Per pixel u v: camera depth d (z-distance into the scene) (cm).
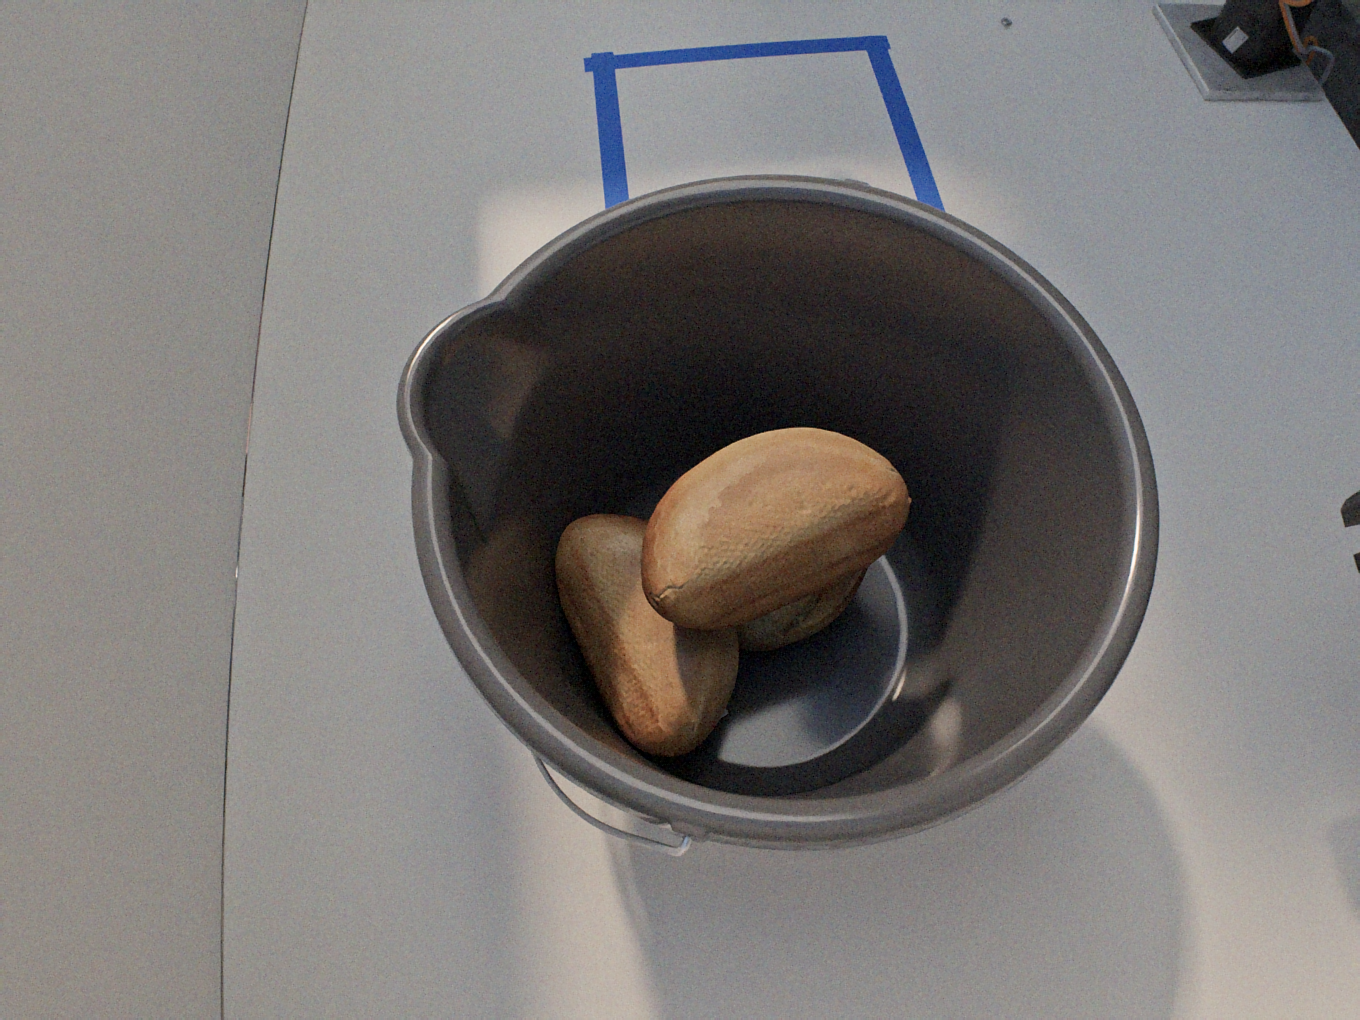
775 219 51.6
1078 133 85.2
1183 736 61.7
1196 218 80.9
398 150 85.1
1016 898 57.7
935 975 55.9
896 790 37.3
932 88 87.7
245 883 58.5
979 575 57.7
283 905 58.0
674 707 53.5
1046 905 57.5
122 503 52.4
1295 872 57.7
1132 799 60.1
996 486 55.1
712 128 85.5
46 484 44.8
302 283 78.7
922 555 65.1
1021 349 49.5
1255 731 61.7
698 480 49.8
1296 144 85.3
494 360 49.3
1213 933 56.3
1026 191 82.0
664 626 54.4
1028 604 50.2
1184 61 89.5
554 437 55.7
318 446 71.9
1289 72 88.3
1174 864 58.3
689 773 60.2
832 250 52.8
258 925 57.4
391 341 75.9
